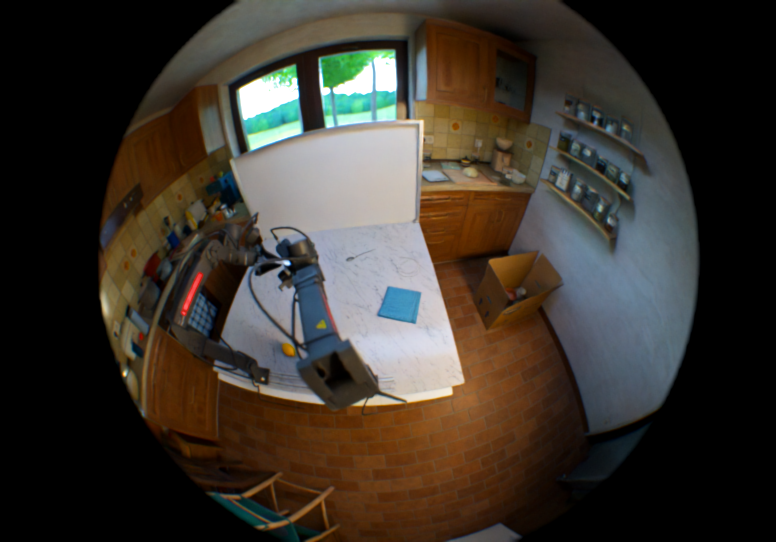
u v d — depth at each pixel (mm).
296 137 729
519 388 998
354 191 1027
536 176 1275
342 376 235
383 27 676
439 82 910
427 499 462
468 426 866
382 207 1126
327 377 228
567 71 430
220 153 1065
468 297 1635
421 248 1041
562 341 1107
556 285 1176
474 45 654
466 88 939
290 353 582
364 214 1145
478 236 1680
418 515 345
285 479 456
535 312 1455
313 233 1167
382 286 861
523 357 1174
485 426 843
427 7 446
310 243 460
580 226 919
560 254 1166
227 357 343
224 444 459
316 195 1005
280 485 391
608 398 418
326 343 227
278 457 594
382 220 1193
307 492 418
